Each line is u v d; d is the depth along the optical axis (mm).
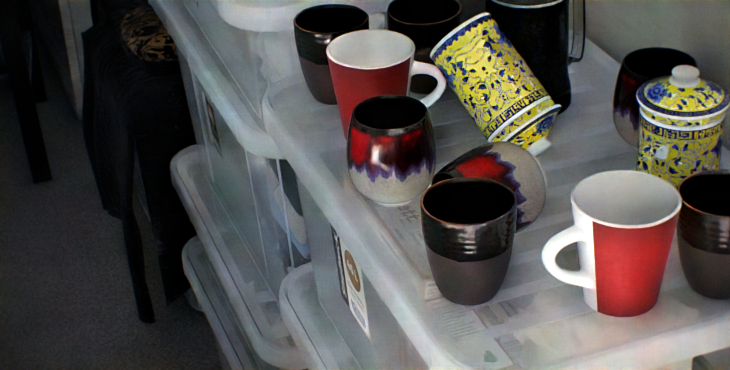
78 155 3167
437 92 1453
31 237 2883
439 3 1567
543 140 1408
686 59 1421
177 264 2463
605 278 1178
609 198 1220
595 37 1660
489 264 1186
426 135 1330
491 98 1392
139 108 2337
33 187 3054
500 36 1412
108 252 2825
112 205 2646
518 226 1279
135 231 2417
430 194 1213
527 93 1390
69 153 3177
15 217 2952
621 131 1424
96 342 2572
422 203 1192
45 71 3540
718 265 1183
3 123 3311
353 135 1332
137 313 2643
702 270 1194
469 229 1161
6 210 2977
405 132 1313
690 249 1191
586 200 1208
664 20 1503
